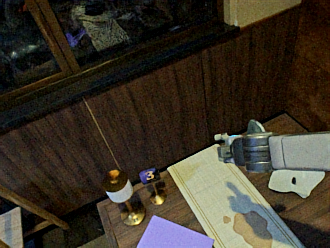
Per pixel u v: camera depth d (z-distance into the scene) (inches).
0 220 56.88
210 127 75.19
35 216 69.16
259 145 17.18
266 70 70.01
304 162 14.91
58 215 72.48
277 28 62.73
